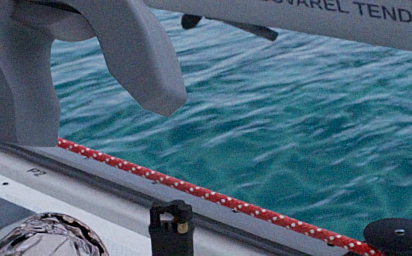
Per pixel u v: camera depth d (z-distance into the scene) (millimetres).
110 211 774
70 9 419
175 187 716
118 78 408
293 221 639
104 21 406
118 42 407
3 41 425
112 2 406
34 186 849
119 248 667
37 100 449
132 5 406
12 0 421
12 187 789
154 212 535
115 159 765
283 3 1704
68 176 846
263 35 2708
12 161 887
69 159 835
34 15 424
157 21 468
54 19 424
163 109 441
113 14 406
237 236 708
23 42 452
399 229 609
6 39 429
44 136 459
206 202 734
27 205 747
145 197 779
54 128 475
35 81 460
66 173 851
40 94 459
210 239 710
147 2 2061
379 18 1564
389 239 598
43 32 455
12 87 419
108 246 671
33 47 467
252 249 692
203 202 734
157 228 538
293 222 639
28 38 459
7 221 687
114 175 795
